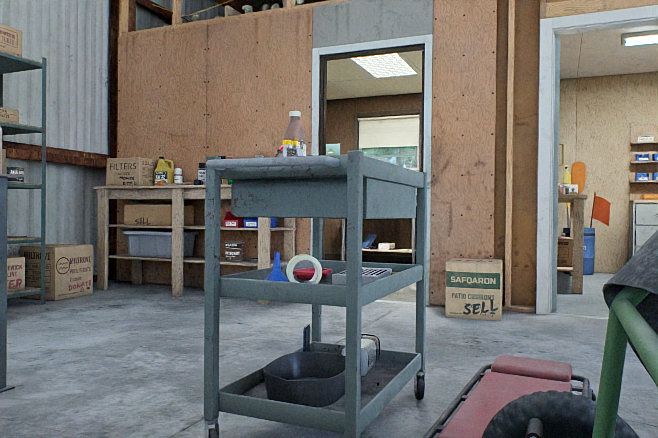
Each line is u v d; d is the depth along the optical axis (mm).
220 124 4907
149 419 1824
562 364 2063
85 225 5327
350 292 1355
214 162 1416
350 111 7970
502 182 4050
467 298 3638
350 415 1356
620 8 3662
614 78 6624
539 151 3846
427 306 4125
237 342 2919
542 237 3840
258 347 2816
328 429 1416
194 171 5021
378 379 1838
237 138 4837
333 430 1410
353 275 1351
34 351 2688
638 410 1958
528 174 3978
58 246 4270
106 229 4798
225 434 1708
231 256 4403
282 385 1565
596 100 6702
